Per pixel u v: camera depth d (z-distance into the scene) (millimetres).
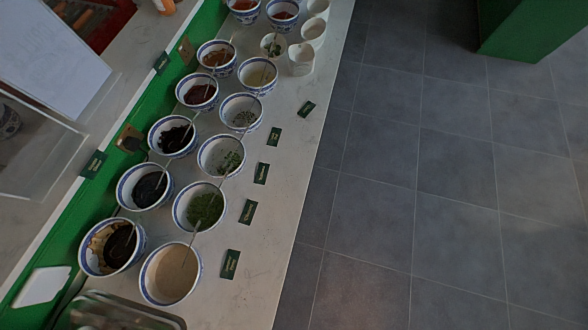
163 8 857
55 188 612
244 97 886
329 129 1863
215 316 665
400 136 1838
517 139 1828
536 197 1640
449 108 1947
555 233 1543
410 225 1560
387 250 1497
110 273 655
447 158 1761
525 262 1471
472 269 1454
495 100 1981
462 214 1591
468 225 1561
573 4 1688
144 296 600
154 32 851
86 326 614
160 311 667
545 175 1707
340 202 1623
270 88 912
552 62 2155
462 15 2420
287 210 787
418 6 2479
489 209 1605
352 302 1380
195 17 945
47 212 586
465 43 2256
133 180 770
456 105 1960
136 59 797
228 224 768
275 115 943
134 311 639
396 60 2167
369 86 2042
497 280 1430
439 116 1915
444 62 2156
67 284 683
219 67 917
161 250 665
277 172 843
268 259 725
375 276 1436
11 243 557
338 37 1126
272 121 931
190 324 657
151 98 820
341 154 1773
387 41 2268
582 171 1720
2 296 527
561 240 1525
